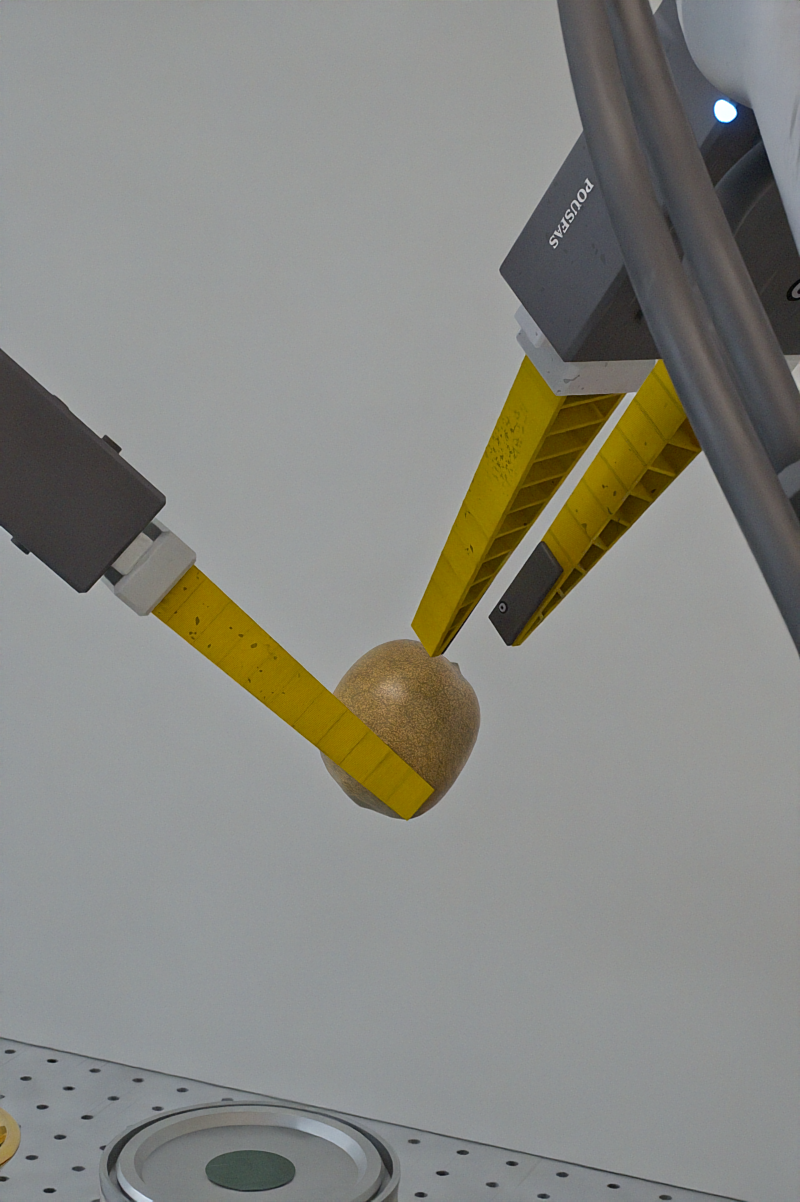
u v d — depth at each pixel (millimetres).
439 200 1107
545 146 1082
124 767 1232
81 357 1197
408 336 1125
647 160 549
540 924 1155
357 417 1143
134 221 1171
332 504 1157
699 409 313
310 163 1129
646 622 1105
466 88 1091
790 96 366
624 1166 1161
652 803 1120
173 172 1158
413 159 1108
